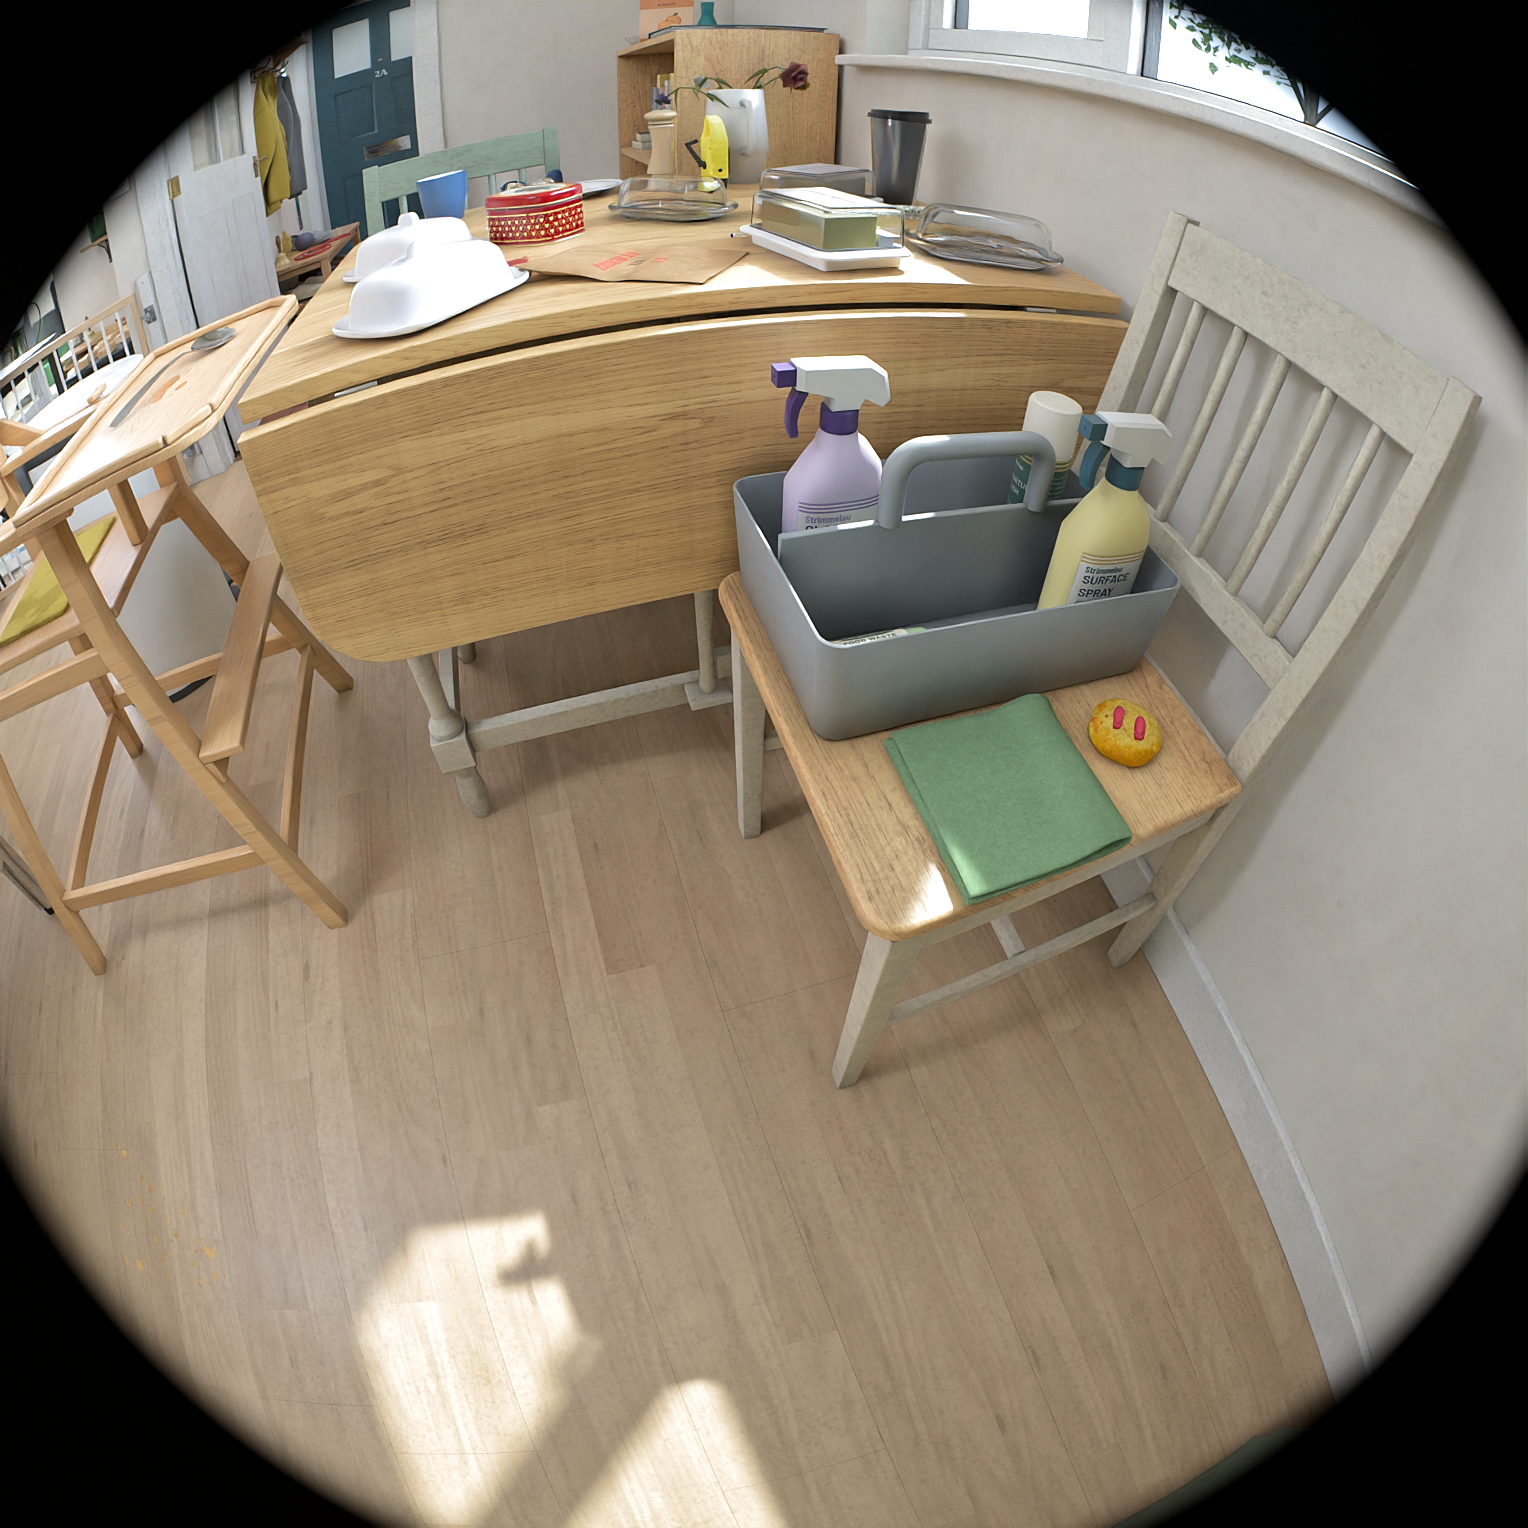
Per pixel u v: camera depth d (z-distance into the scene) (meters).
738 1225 0.793
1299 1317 0.630
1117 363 0.687
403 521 0.648
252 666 0.861
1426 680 0.497
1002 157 0.804
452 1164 0.817
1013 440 0.606
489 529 0.689
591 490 0.696
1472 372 0.341
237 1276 0.658
